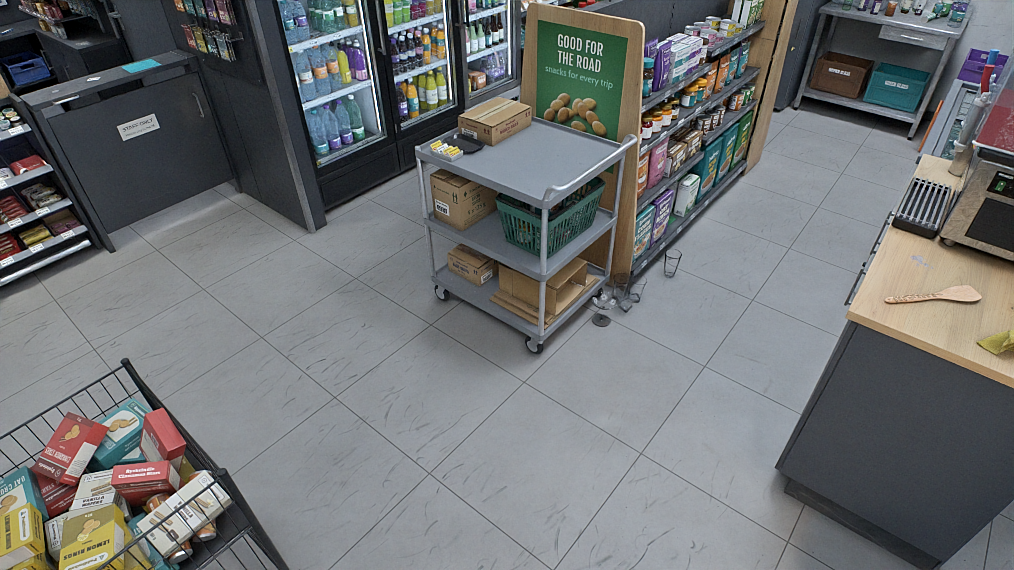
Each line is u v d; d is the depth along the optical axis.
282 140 3.105
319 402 2.458
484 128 2.445
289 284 3.093
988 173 1.597
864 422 1.712
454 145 2.477
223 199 3.816
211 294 3.035
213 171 3.658
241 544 1.963
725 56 3.055
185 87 3.305
